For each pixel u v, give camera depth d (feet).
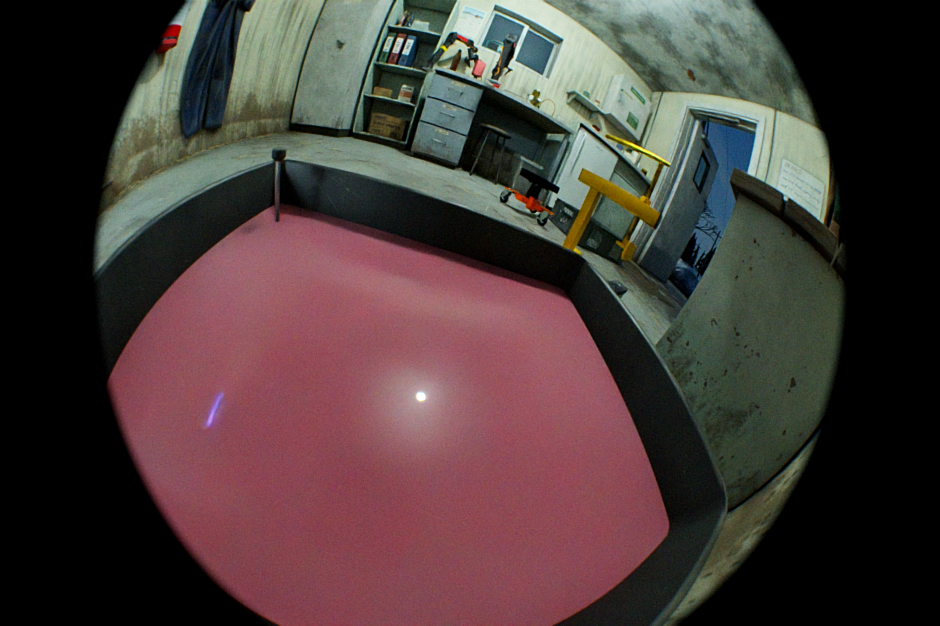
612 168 5.774
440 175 4.367
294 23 2.061
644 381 0.652
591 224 3.908
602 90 5.830
